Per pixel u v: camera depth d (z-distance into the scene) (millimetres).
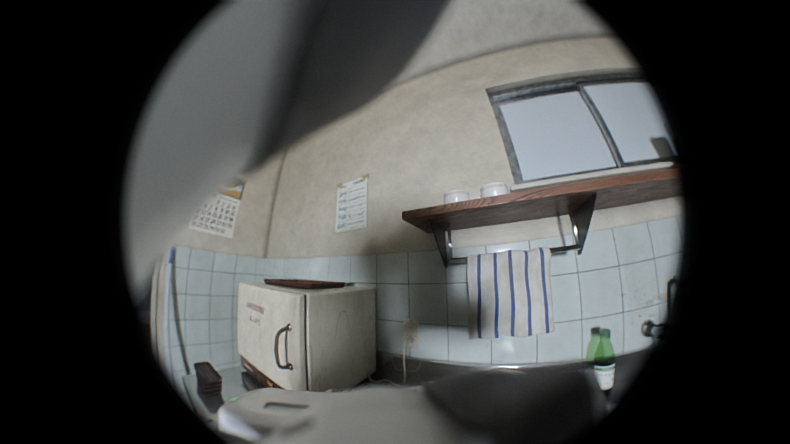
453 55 878
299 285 581
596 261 459
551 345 460
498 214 521
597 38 554
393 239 816
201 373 353
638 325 335
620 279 407
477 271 514
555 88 695
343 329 545
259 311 503
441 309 652
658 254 349
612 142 527
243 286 587
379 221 871
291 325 421
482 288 494
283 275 1106
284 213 1270
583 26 542
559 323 468
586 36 586
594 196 364
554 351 450
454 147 794
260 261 1222
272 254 1228
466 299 623
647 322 314
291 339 410
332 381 455
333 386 452
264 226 1296
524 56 736
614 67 504
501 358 518
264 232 1290
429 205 780
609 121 546
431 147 846
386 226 848
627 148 496
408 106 982
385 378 614
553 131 685
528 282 444
